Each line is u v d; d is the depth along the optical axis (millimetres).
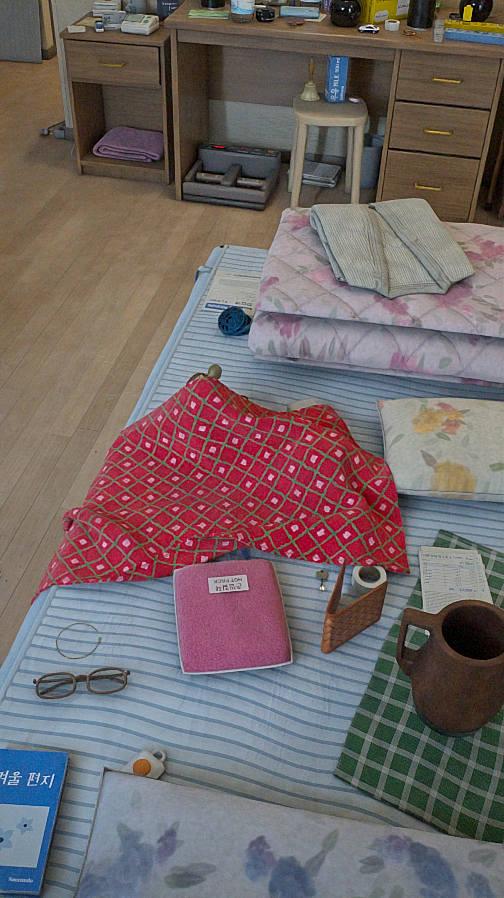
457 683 1048
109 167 3715
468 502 1480
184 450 1508
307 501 1436
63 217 3453
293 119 3785
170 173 3696
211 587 1263
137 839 924
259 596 1254
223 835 924
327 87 3314
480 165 3215
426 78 3049
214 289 2002
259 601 1247
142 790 985
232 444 1489
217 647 1188
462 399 1553
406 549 1392
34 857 983
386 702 1171
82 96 3631
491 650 1127
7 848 990
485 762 1106
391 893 876
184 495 1467
